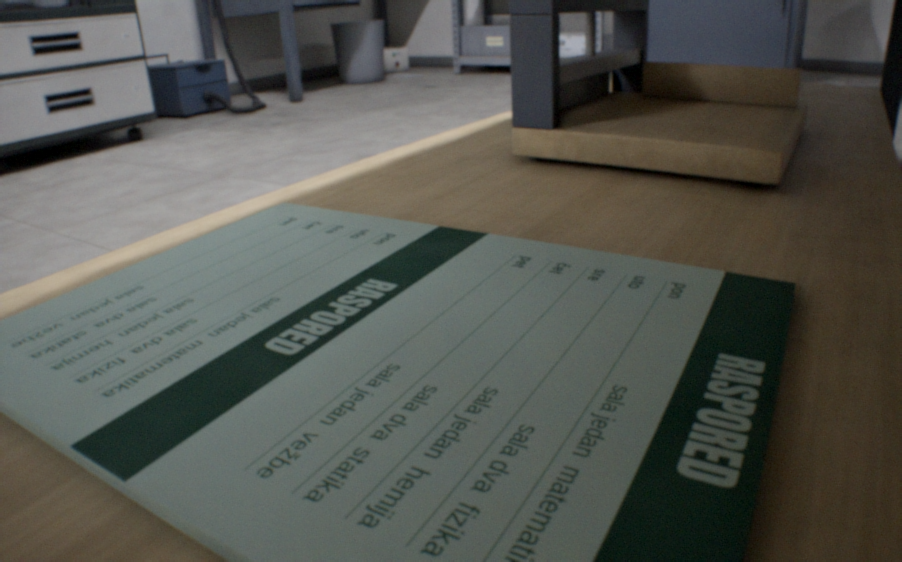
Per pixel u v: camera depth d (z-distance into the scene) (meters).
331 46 3.734
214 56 2.960
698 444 0.233
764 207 0.520
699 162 0.582
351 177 0.661
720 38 2.728
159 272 0.415
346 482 0.222
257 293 0.377
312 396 0.274
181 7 2.825
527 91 0.650
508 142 0.790
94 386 0.284
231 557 0.197
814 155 0.691
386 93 2.855
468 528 0.200
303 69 3.580
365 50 3.216
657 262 0.396
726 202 0.536
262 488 0.220
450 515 0.206
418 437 0.245
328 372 0.292
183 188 1.445
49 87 1.768
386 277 0.391
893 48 1.188
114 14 1.894
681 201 0.542
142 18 2.669
